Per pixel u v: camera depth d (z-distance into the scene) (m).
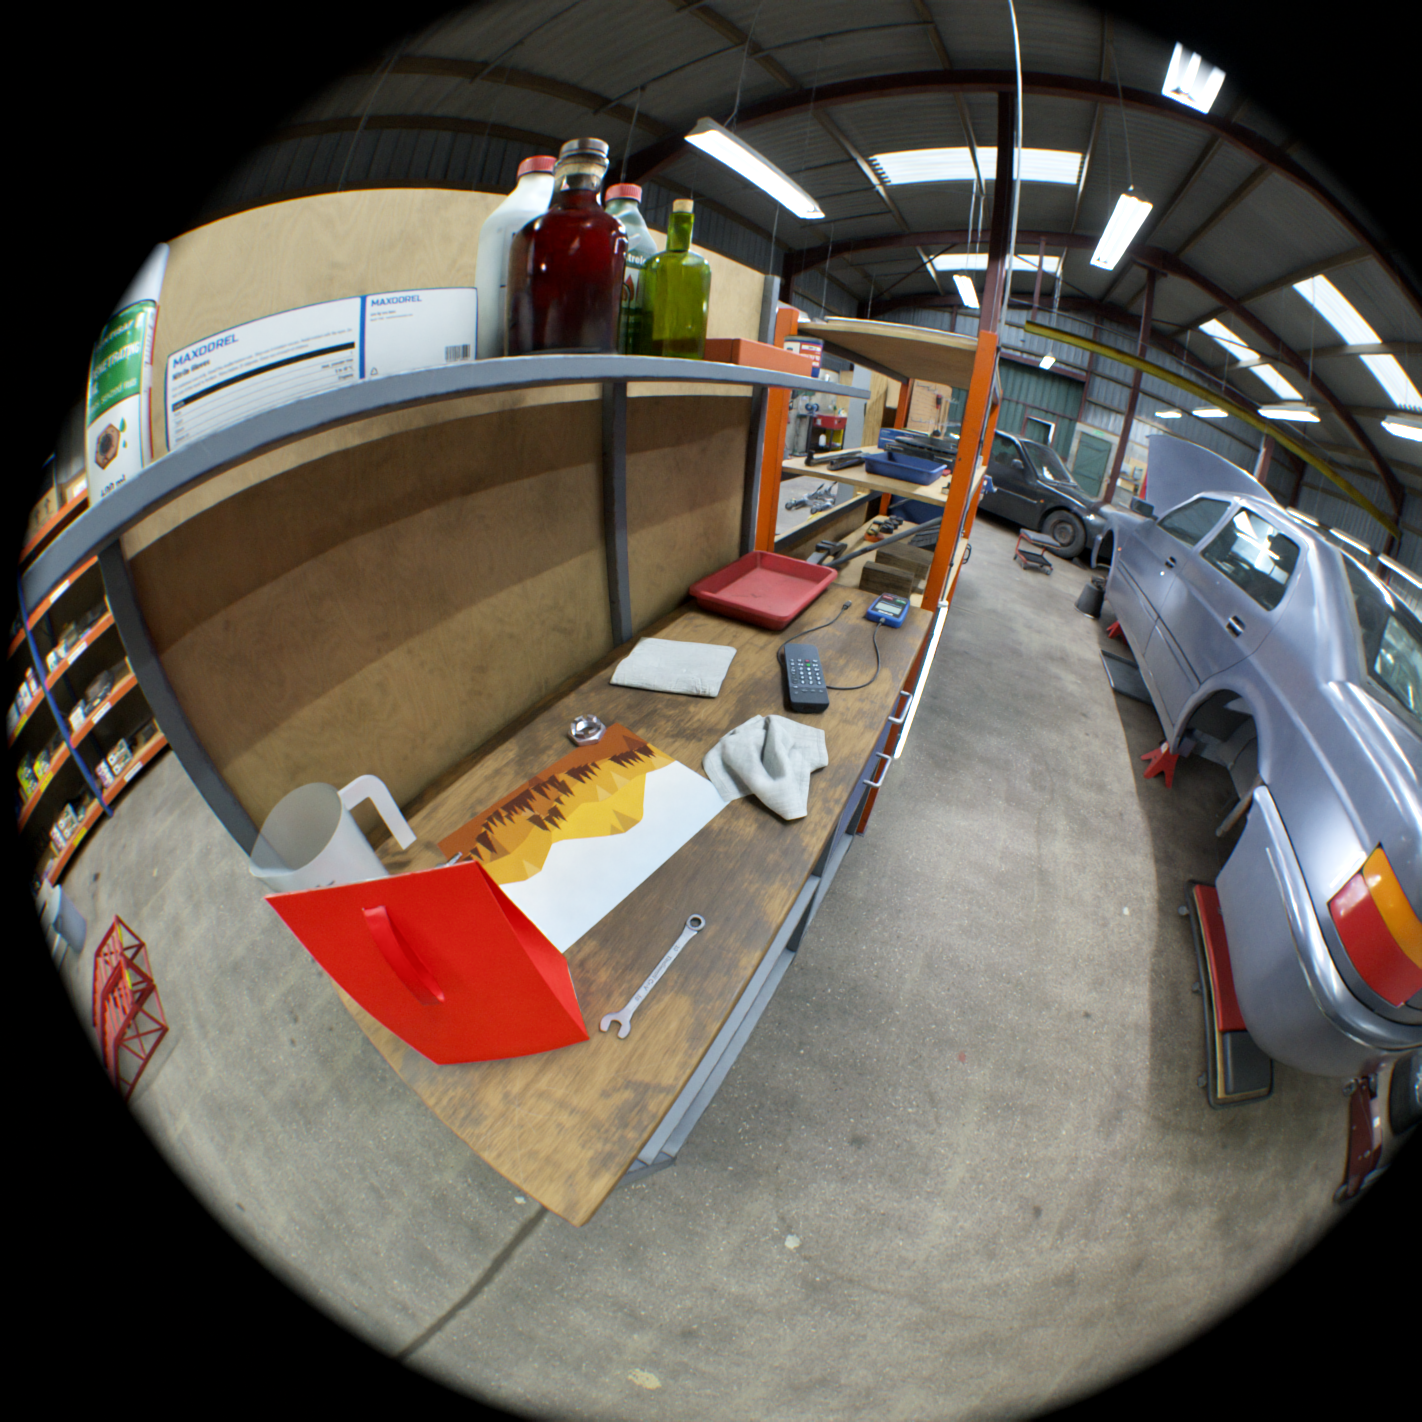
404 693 0.458
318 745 0.355
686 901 0.439
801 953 1.252
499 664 0.594
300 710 0.326
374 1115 0.569
